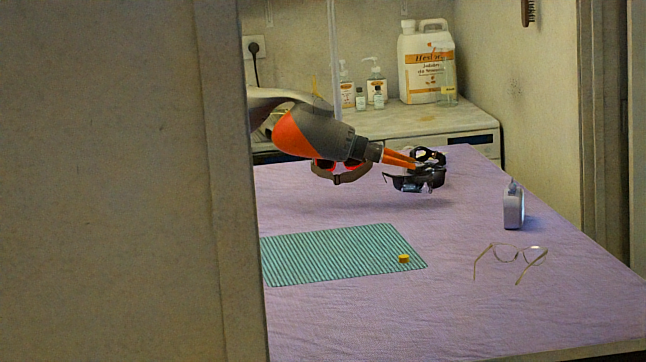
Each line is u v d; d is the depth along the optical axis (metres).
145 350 1.992
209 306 1.991
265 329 2.015
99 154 1.908
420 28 4.866
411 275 3.109
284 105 5.023
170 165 1.929
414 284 3.049
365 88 5.059
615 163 3.824
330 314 2.899
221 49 1.890
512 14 4.315
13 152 1.887
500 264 3.143
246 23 4.924
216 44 1.887
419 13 5.023
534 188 4.290
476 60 4.802
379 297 2.981
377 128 4.547
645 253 3.844
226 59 1.895
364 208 3.666
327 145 3.588
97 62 1.876
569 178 3.941
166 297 1.977
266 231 3.519
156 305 1.977
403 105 4.879
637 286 2.942
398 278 3.095
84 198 1.920
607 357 2.667
